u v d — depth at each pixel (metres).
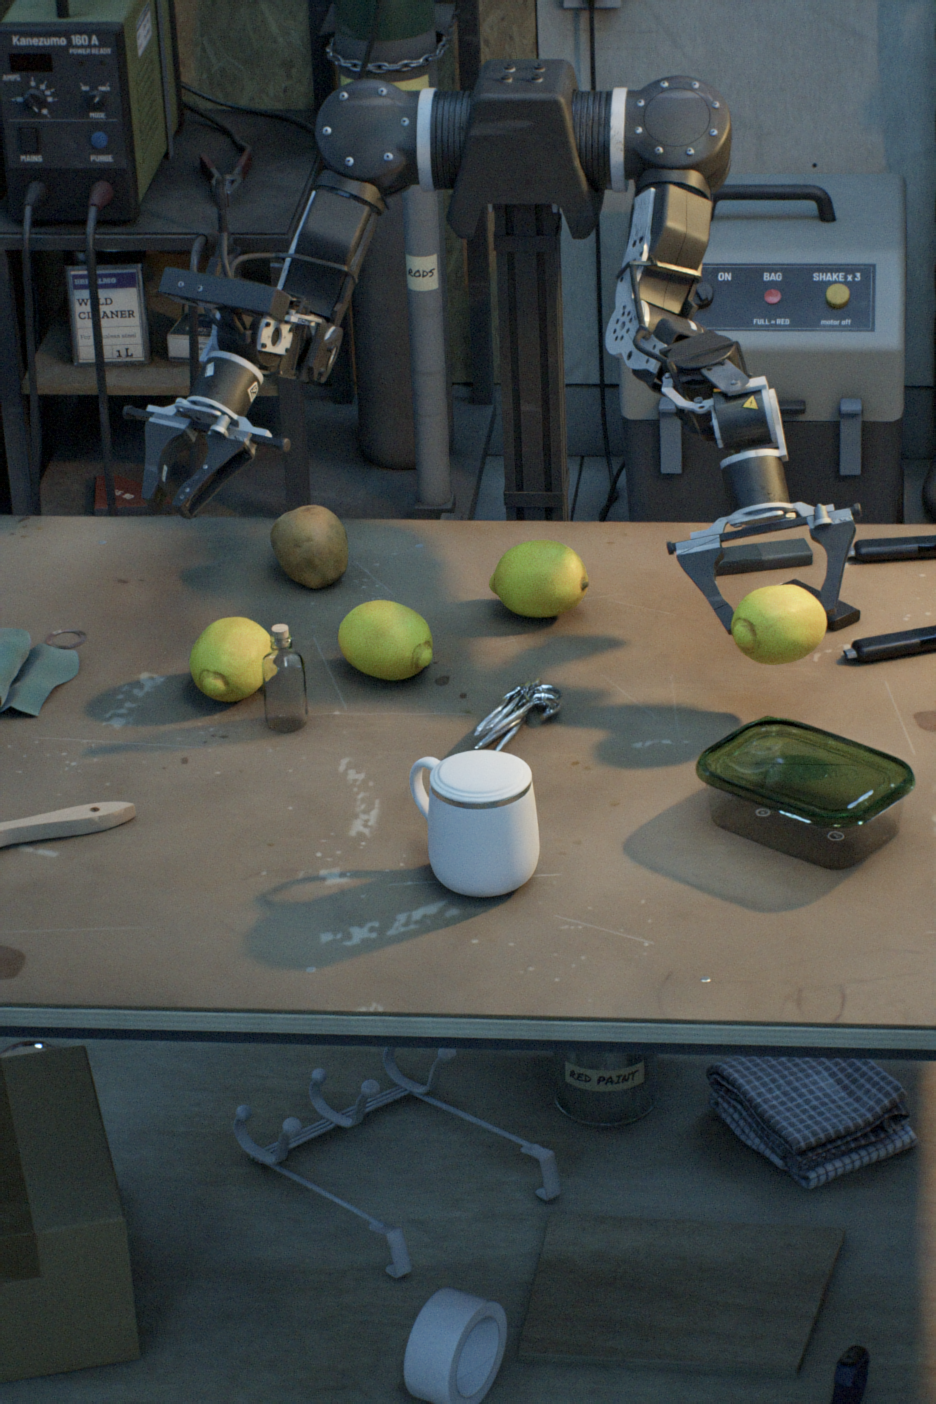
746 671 3.496
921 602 3.603
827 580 3.380
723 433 3.410
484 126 3.646
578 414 5.750
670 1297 3.597
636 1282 3.619
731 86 5.461
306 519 3.659
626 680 3.489
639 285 3.620
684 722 3.415
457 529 3.782
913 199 5.518
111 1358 3.554
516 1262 3.673
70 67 4.972
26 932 3.144
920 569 3.664
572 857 3.215
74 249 5.084
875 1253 3.663
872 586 3.637
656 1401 3.481
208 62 5.527
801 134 5.486
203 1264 3.690
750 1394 3.484
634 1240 3.677
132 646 3.588
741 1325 3.555
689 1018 2.992
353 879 3.198
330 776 3.354
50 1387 3.533
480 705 3.458
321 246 3.682
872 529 3.745
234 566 3.729
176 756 3.397
